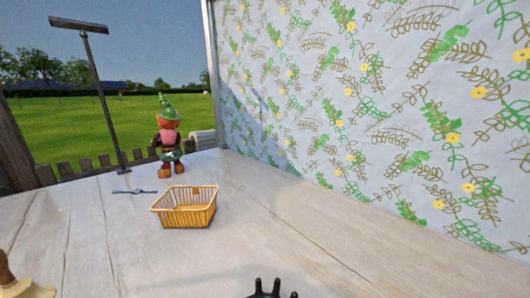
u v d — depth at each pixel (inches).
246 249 19.20
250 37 35.45
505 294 14.92
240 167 39.36
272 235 21.03
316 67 27.36
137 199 28.02
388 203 24.69
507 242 17.77
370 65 22.38
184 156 45.94
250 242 20.08
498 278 16.18
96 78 31.39
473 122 17.48
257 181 33.36
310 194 29.18
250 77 38.14
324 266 17.33
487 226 18.48
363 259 18.03
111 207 26.14
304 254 18.60
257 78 36.75
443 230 21.12
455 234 20.43
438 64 18.23
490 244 18.64
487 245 18.81
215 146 85.19
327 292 15.12
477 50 16.29
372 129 23.92
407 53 19.69
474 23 16.06
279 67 32.22
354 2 22.01
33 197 28.64
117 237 20.83
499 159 16.88
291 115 32.86
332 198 28.09
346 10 22.80
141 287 15.55
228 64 42.40
